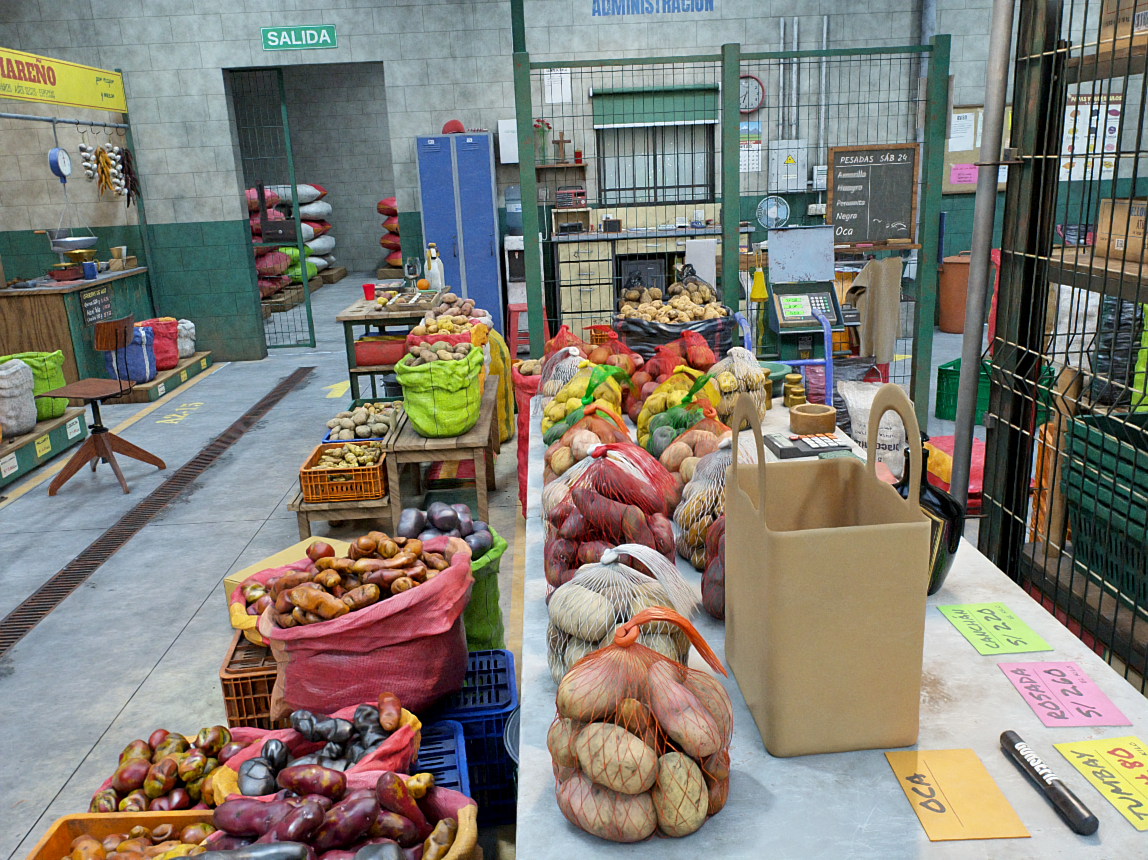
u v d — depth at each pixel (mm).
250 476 5029
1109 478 1747
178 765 2144
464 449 3943
